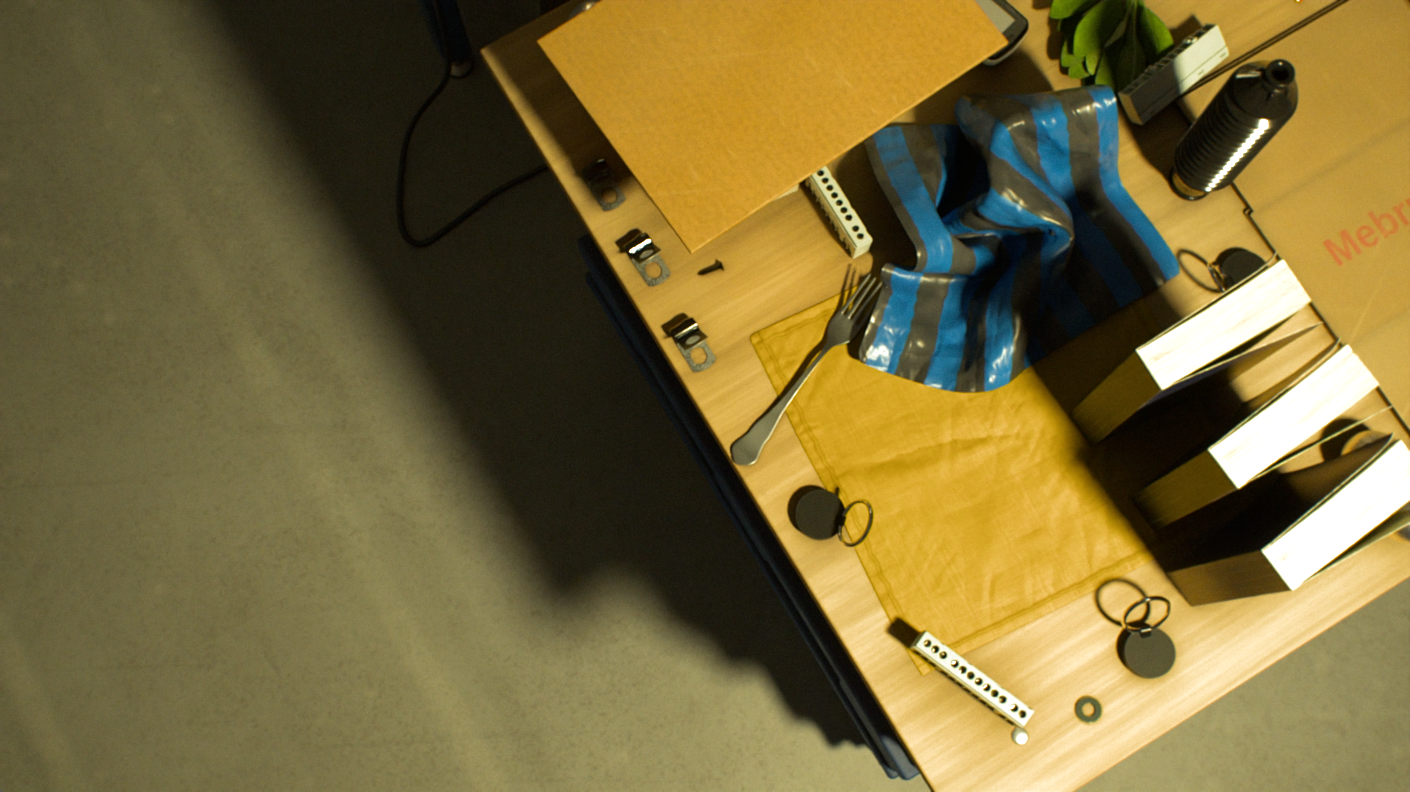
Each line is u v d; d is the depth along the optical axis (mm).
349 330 1876
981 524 1103
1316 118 1166
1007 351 1095
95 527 1821
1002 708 1046
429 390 1860
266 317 1878
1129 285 1136
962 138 1161
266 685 1782
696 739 1773
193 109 1937
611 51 1077
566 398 1860
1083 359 1130
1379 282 1138
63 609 1799
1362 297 1135
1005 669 1081
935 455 1113
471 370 1866
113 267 1891
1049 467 1112
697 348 1130
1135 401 990
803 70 1075
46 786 1756
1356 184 1155
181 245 1898
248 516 1825
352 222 1906
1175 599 1093
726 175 1058
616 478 1839
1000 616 1089
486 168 1923
